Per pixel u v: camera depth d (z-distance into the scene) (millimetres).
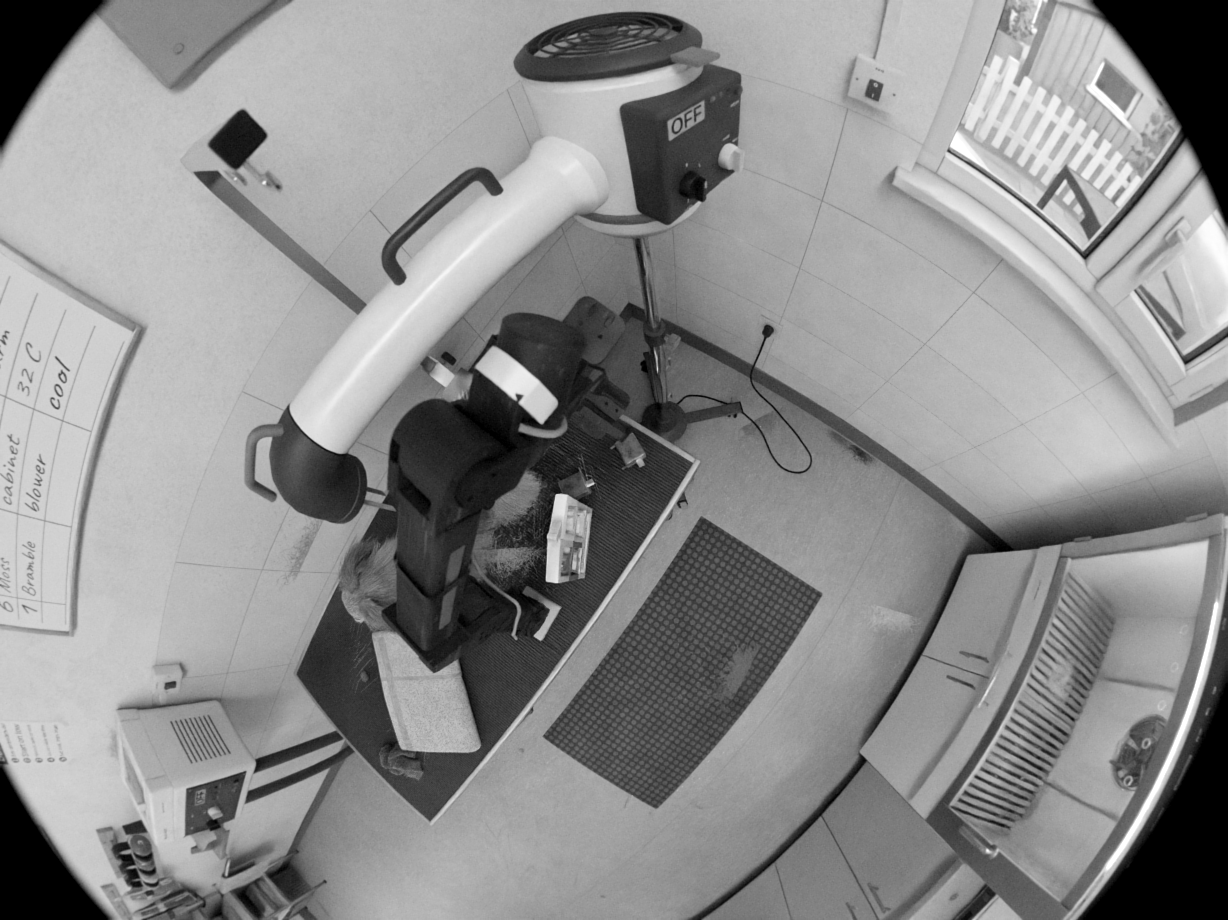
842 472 1471
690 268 1232
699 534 1528
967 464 1017
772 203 781
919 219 539
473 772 719
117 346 270
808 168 626
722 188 833
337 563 977
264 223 378
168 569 476
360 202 542
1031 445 703
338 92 366
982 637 840
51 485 200
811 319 1067
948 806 502
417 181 611
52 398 181
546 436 291
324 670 847
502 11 446
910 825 616
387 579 569
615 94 284
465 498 242
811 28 334
